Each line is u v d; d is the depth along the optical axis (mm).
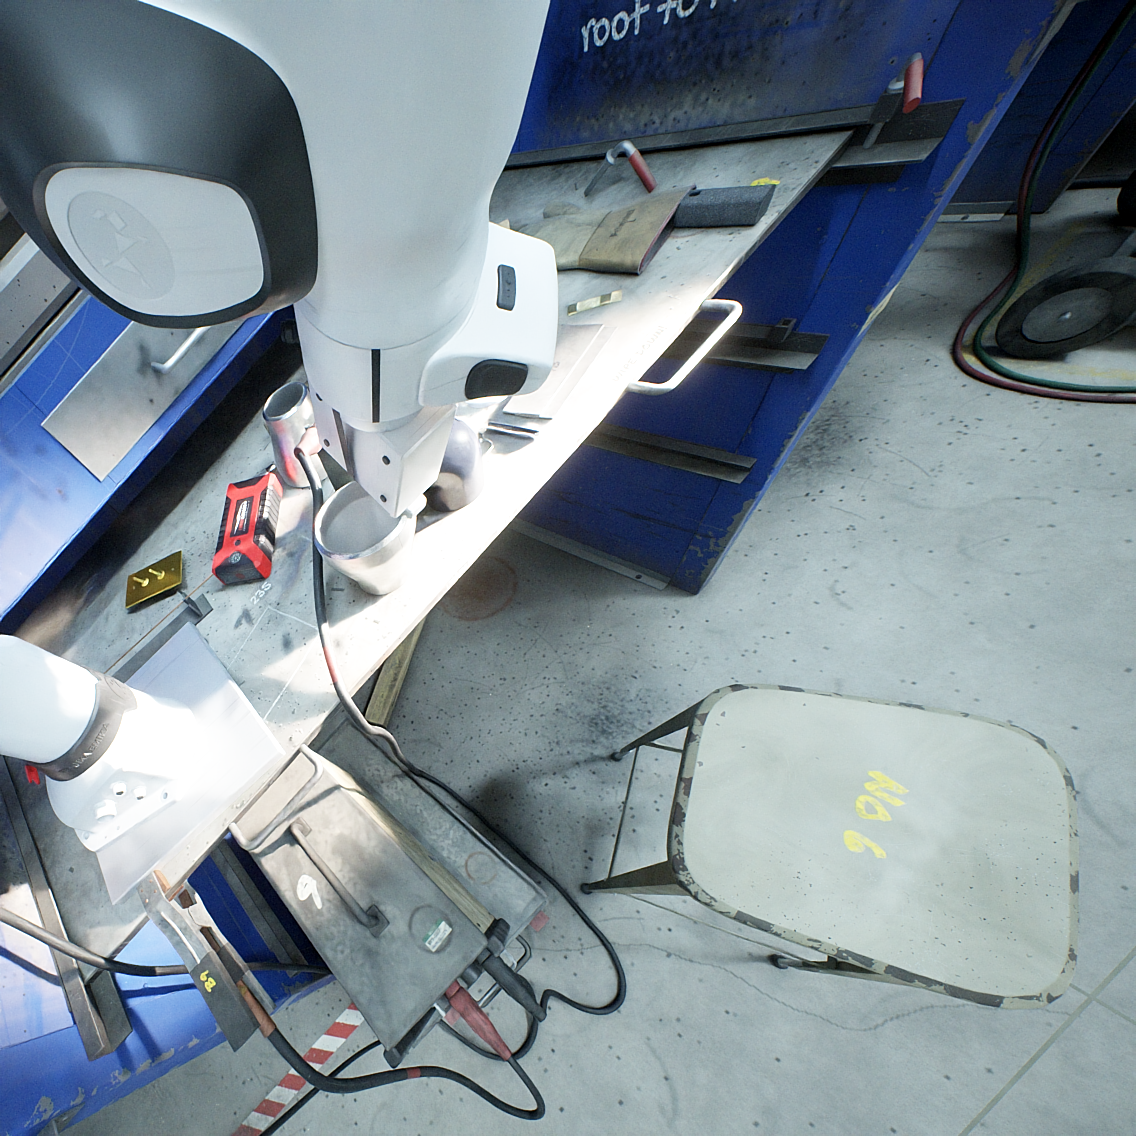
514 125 132
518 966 952
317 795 762
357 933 653
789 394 729
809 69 496
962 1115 750
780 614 1115
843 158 510
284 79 111
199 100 110
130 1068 485
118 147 115
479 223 159
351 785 869
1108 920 759
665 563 1200
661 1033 934
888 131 488
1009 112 1127
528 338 203
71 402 528
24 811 664
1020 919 436
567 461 1163
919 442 1125
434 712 1402
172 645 634
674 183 579
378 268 156
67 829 612
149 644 679
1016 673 909
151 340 542
